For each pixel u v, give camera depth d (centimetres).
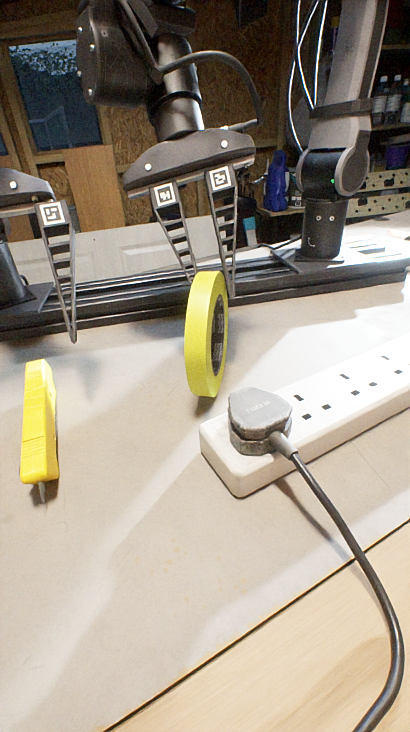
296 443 25.5
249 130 250.2
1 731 16.2
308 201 51.1
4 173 28.9
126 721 16.2
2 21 197.8
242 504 25.1
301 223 275.2
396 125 207.8
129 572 21.9
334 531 22.8
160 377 39.8
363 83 42.3
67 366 43.8
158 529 24.2
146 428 32.9
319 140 47.6
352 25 40.2
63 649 18.8
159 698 16.8
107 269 225.4
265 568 21.3
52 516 25.9
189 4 202.2
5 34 196.4
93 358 44.9
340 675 16.8
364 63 41.0
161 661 17.9
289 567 21.2
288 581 20.5
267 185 227.0
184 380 38.8
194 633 18.8
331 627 18.5
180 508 25.4
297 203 229.7
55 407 37.0
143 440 31.6
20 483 28.8
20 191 29.2
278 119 243.1
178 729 15.8
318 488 21.3
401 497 24.3
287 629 18.6
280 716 15.8
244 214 227.7
